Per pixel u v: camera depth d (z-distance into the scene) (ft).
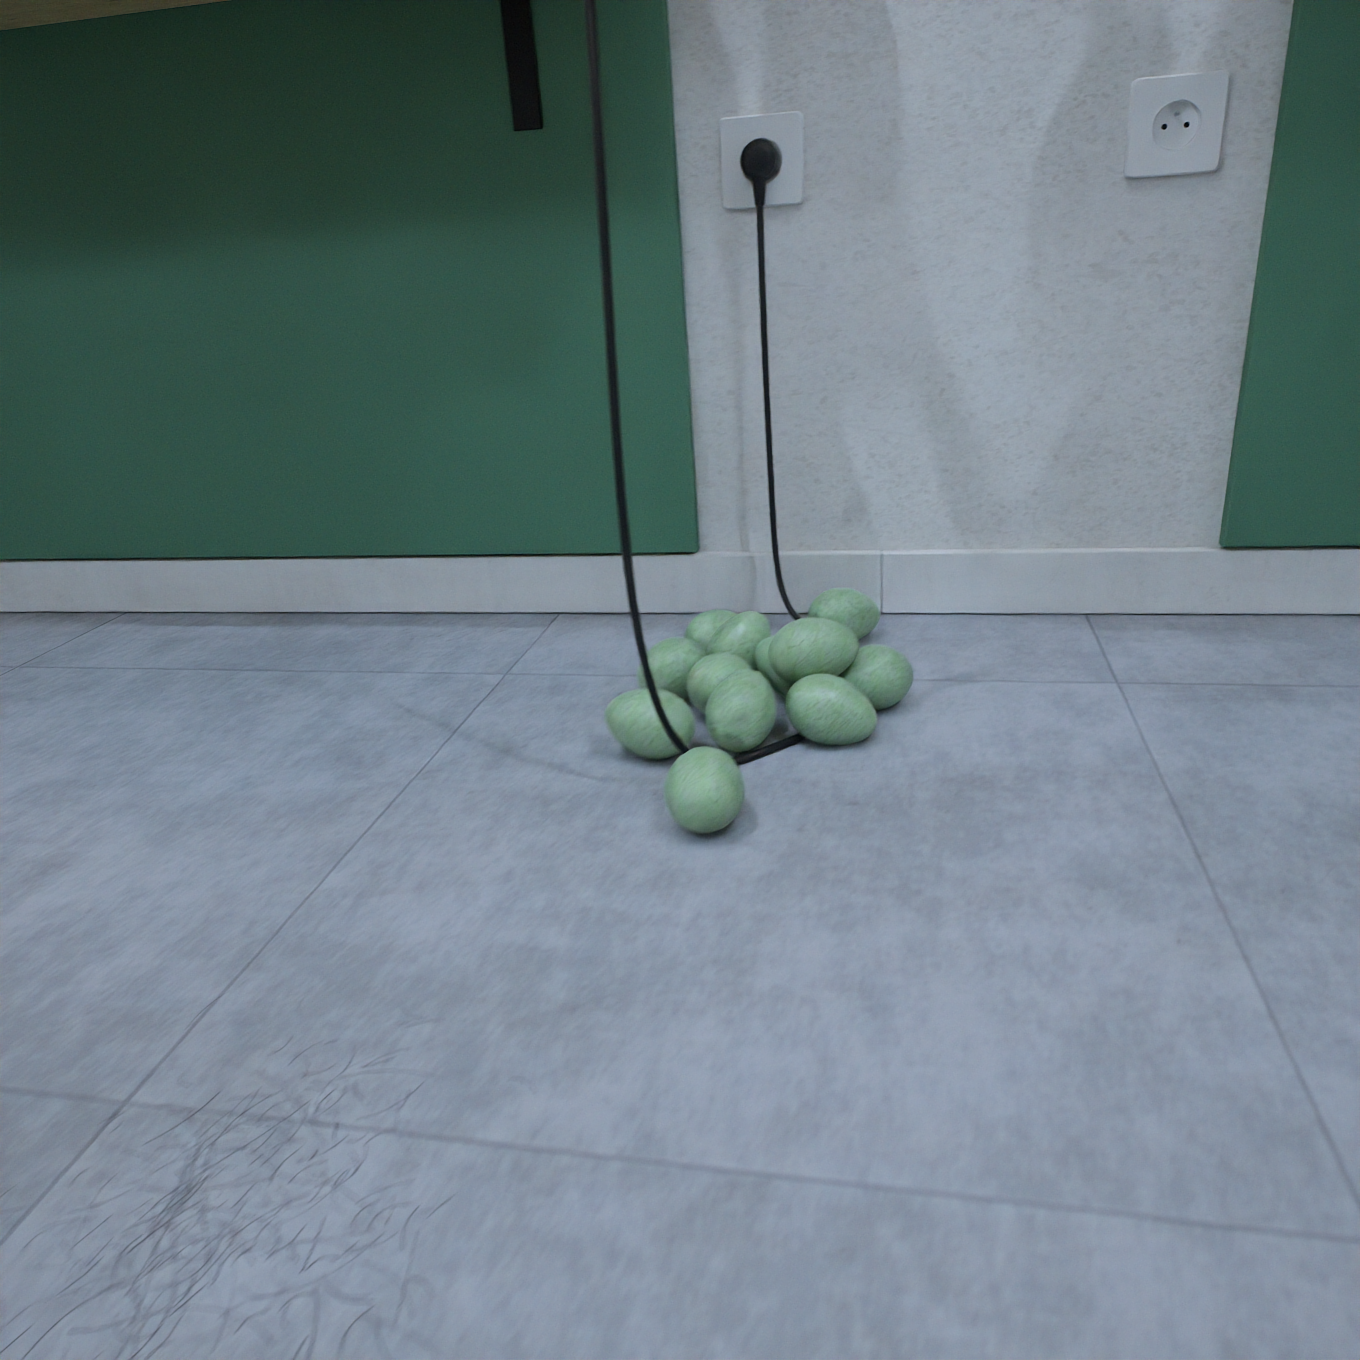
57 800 2.953
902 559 3.815
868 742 2.952
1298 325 3.257
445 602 4.246
